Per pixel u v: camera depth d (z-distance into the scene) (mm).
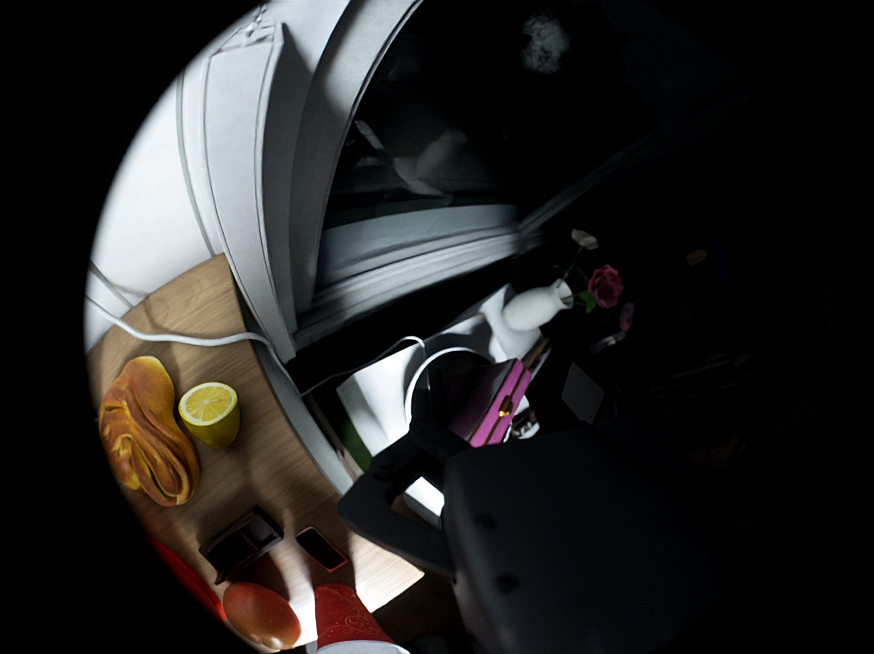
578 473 59
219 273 152
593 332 988
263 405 158
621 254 884
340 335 824
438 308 1120
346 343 830
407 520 57
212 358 134
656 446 65
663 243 698
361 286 659
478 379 468
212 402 107
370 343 886
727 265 462
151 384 63
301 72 64
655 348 1687
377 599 131
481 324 611
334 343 802
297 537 124
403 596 627
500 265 1482
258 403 155
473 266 992
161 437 57
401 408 432
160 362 88
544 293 738
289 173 148
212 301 143
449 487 60
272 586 75
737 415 1094
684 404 1580
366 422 510
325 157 189
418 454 82
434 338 521
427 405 110
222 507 90
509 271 1523
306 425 345
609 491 50
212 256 149
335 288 592
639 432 75
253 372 160
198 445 99
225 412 107
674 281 651
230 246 74
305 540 127
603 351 2225
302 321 552
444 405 101
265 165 119
